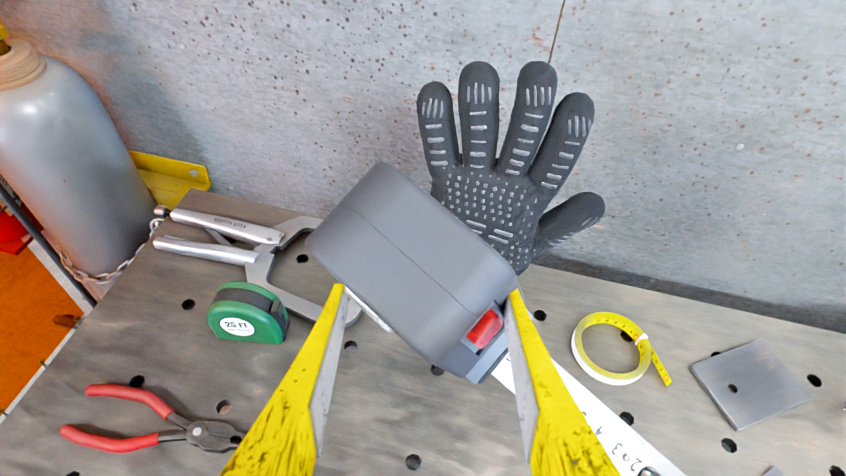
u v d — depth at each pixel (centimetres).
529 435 14.4
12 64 69.1
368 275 17.5
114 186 85.0
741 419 53.1
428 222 17.7
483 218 44.4
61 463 48.9
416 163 84.2
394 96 75.5
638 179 75.1
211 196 72.3
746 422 52.9
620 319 59.5
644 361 56.3
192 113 89.2
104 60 85.4
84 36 82.6
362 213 18.1
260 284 61.1
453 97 73.0
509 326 18.1
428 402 53.9
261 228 66.1
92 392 52.4
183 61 81.1
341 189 93.8
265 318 54.1
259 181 98.2
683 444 51.9
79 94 75.8
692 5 56.3
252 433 12.8
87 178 80.3
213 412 52.5
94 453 49.6
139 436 49.8
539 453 13.6
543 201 42.6
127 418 51.9
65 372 54.8
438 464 49.9
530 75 35.5
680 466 50.5
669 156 71.0
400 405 53.6
